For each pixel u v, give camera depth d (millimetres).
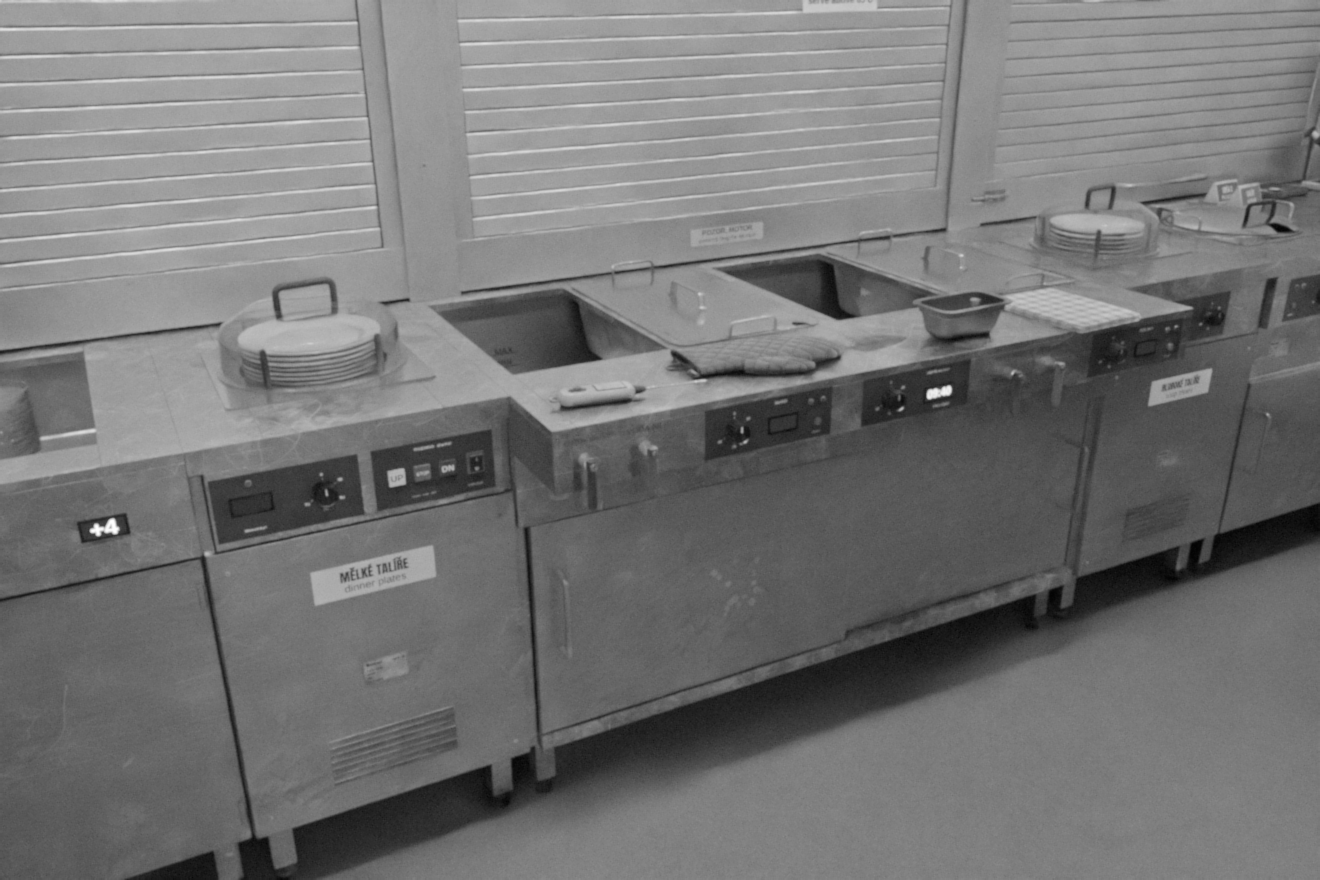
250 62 2093
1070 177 3139
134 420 1744
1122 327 2198
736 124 2604
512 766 2314
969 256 2696
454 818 2173
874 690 2549
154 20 2000
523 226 2449
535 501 1926
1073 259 2657
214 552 1710
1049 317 2183
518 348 2501
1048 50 2955
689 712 2478
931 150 2890
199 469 1644
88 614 1647
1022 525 2581
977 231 2977
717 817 2169
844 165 2782
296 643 1815
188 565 1690
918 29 2746
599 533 2015
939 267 2598
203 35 2043
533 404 1795
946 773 2283
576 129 2429
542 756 2199
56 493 1565
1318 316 2787
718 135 2599
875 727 2424
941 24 2773
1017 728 2418
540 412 1762
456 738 2023
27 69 1939
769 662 2324
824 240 2826
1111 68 3077
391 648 1899
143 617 1686
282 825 1919
